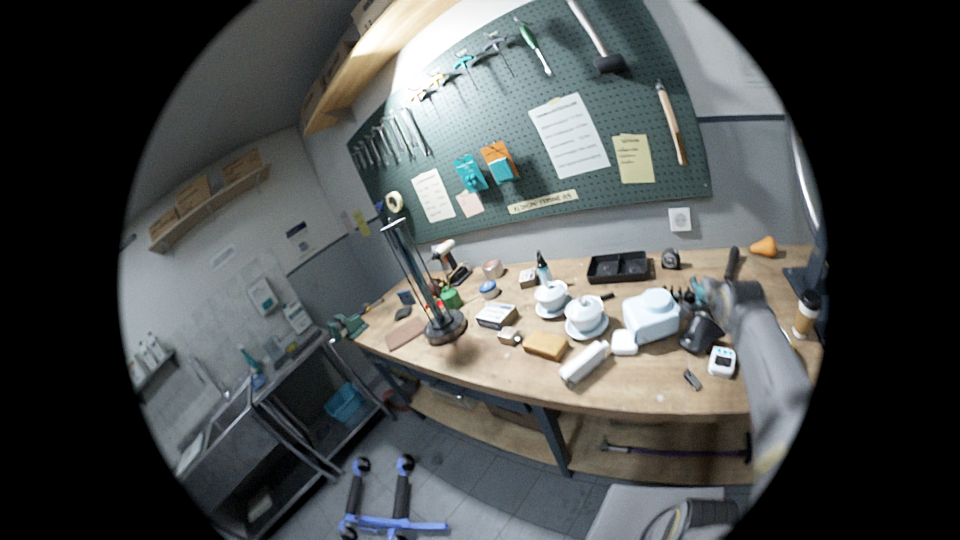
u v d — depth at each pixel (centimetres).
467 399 149.5
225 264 126.2
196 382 92.5
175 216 75.9
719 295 20.0
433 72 81.1
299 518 93.8
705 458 49.8
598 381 48.9
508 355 69.9
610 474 72.0
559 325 71.4
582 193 82.7
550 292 73.3
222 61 37.9
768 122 23.3
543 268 85.9
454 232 129.5
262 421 98.8
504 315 80.6
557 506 81.8
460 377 69.6
